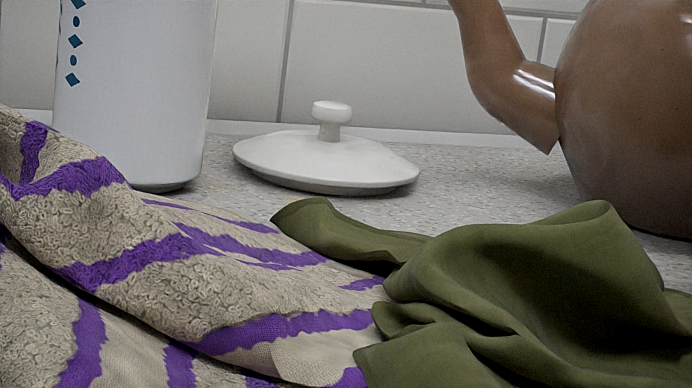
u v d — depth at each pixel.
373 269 0.541
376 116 0.787
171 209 0.469
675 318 0.443
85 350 0.355
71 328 0.361
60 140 0.403
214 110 0.756
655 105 0.612
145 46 0.583
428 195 0.671
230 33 0.748
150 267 0.397
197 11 0.592
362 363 0.402
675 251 0.624
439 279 0.420
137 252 0.397
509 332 0.403
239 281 0.403
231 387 0.394
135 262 0.397
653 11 0.623
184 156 0.607
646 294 0.437
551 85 0.672
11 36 0.712
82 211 0.394
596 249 0.430
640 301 0.437
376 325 0.432
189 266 0.399
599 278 0.432
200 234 0.461
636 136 0.620
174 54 0.589
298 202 0.550
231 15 0.746
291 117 0.771
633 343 0.473
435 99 0.796
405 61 0.784
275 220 0.557
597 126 0.634
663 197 0.629
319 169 0.641
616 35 0.631
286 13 0.755
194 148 0.612
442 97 0.797
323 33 0.765
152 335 0.403
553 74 0.677
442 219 0.629
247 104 0.761
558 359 0.400
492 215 0.648
